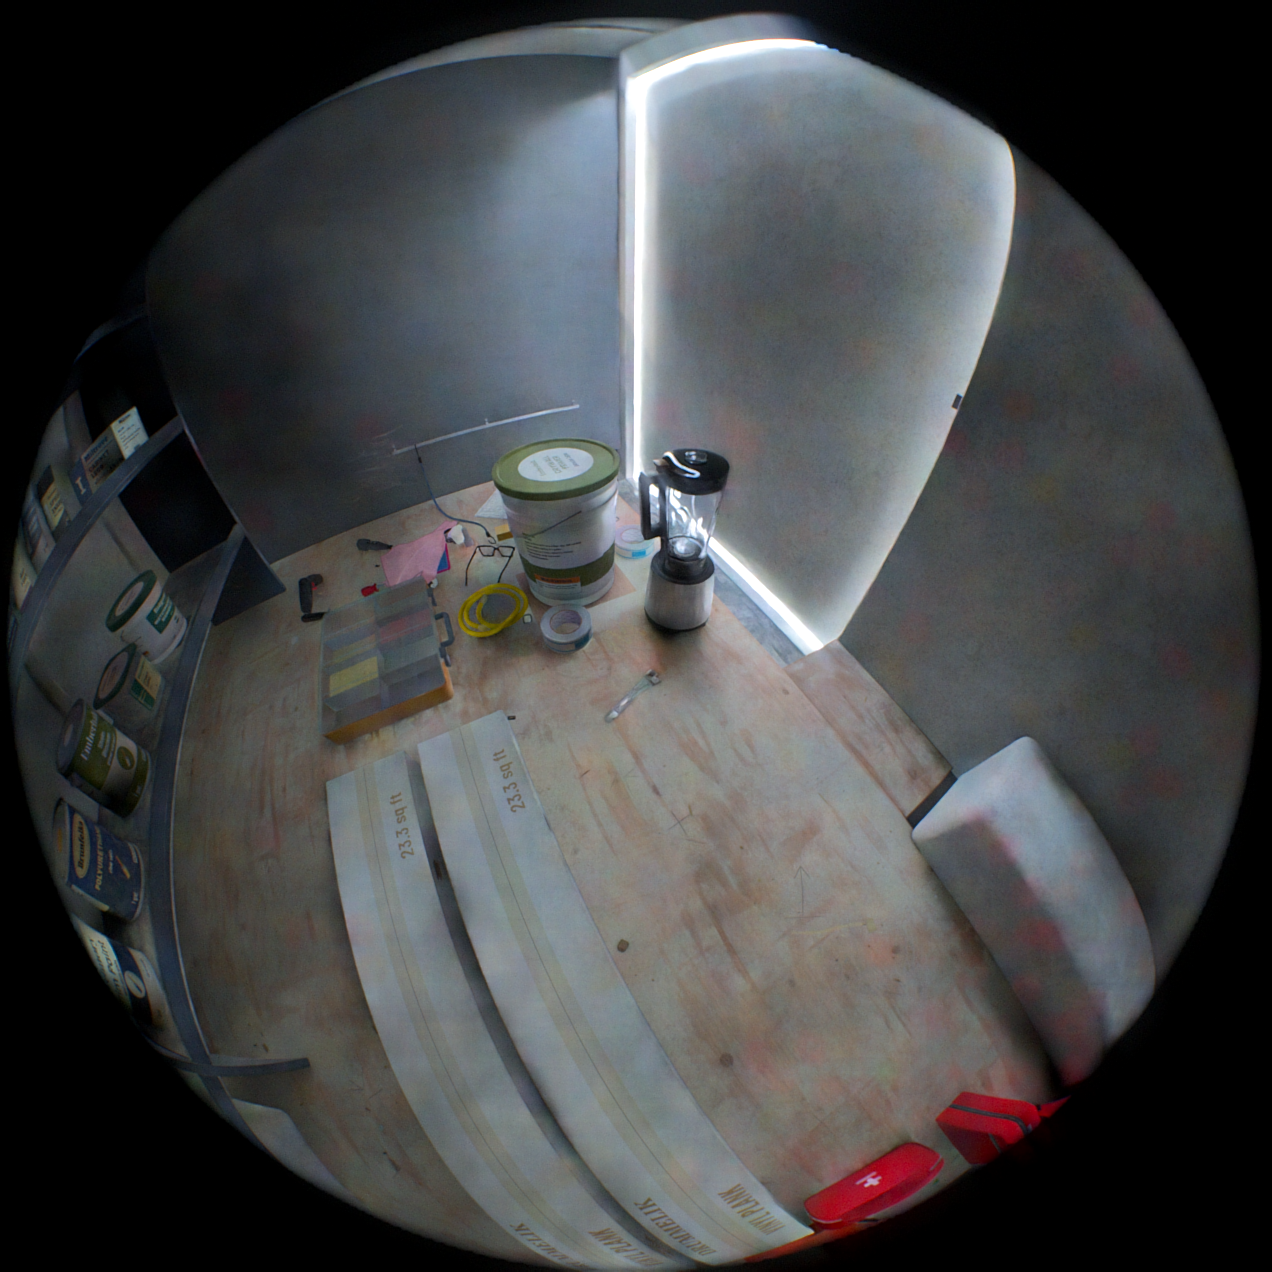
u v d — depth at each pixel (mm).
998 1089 253
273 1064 258
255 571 990
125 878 236
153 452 458
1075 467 342
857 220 456
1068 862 371
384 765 668
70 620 340
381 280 789
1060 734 480
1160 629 272
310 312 738
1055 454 364
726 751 785
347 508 1267
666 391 1315
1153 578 270
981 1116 180
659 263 997
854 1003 467
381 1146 253
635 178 805
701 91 412
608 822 693
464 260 866
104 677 385
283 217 447
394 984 430
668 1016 480
